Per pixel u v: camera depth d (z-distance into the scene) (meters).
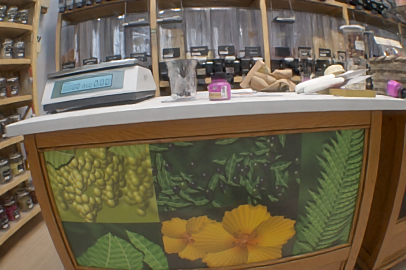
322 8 2.144
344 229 0.684
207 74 1.955
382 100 0.543
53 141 0.548
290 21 1.820
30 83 1.348
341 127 0.599
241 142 0.597
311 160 0.621
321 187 0.641
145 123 0.558
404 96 0.555
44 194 0.571
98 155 0.577
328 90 0.666
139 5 1.964
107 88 0.663
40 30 1.730
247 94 0.706
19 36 1.310
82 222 0.613
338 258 0.696
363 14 2.090
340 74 0.669
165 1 1.956
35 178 0.559
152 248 0.644
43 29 1.775
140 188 0.603
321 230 0.674
